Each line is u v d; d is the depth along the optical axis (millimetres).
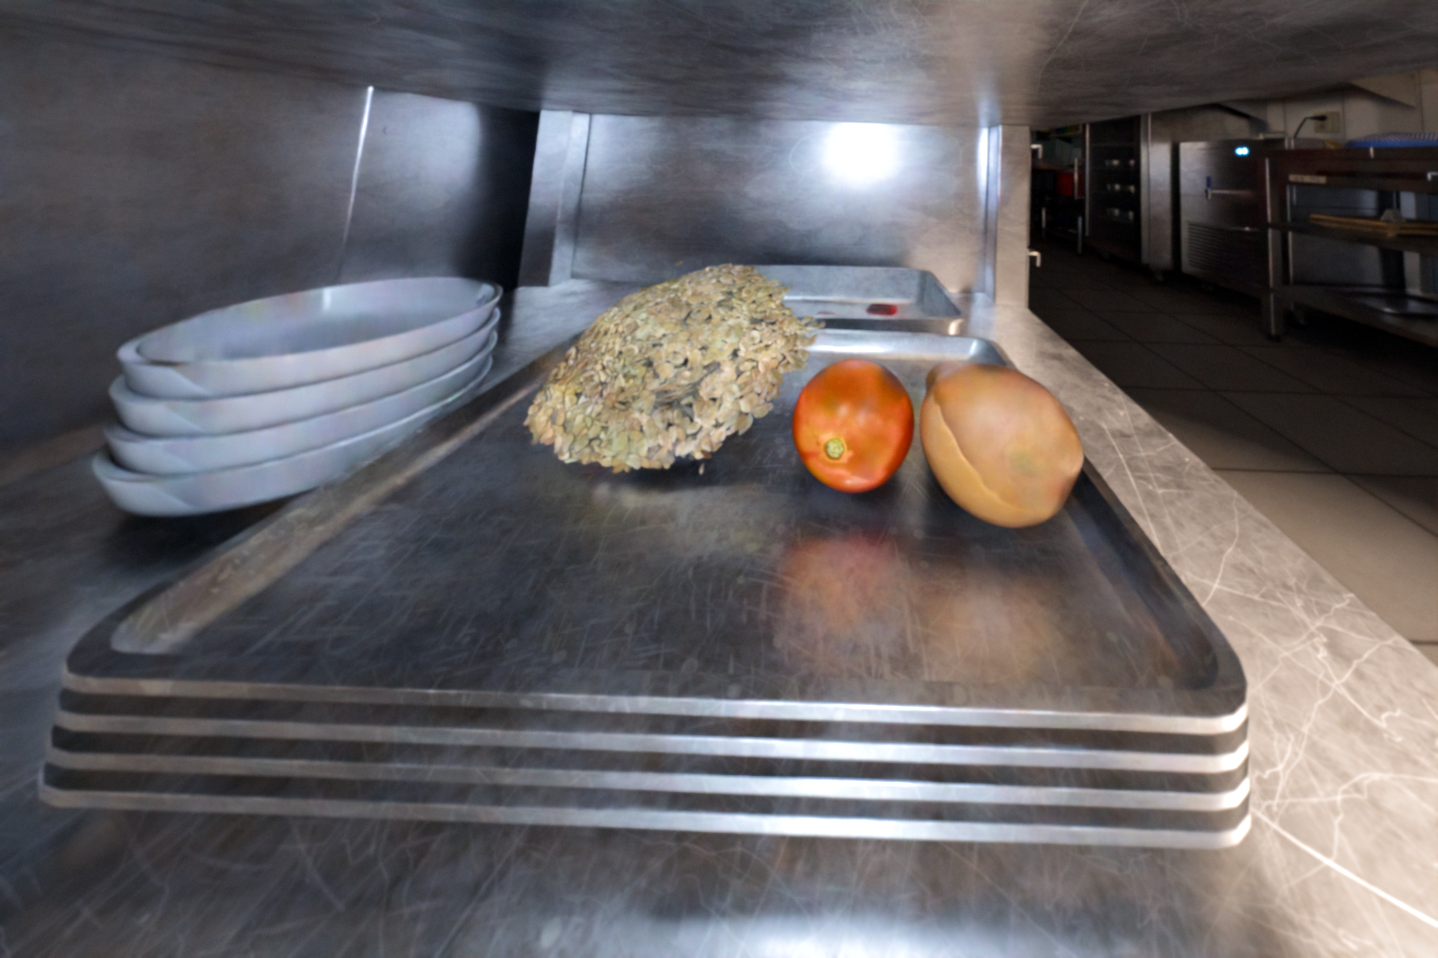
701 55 221
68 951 90
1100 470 243
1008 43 180
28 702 129
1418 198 1511
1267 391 1136
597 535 163
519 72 288
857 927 96
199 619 129
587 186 584
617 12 157
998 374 191
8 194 229
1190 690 110
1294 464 854
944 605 142
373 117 397
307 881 100
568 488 185
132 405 180
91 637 114
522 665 121
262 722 104
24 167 233
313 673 108
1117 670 125
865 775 104
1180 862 106
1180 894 102
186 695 105
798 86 307
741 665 123
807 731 106
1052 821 103
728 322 239
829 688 108
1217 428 965
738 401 209
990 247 555
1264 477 815
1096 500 177
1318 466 850
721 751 104
